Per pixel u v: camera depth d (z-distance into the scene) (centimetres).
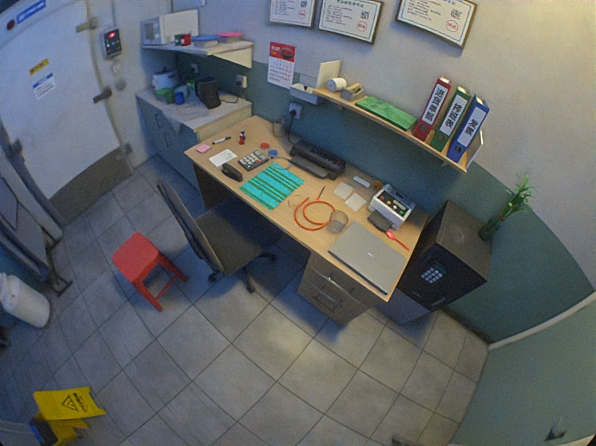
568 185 51.2
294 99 137.5
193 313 143.7
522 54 41.4
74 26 71.0
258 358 131.3
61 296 122.2
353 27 83.2
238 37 127.3
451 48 63.5
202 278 161.0
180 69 191.9
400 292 131.0
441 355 136.2
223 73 160.2
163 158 238.2
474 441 66.1
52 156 121.3
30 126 86.4
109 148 176.2
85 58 101.0
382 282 92.1
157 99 162.6
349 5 75.5
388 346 142.1
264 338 140.4
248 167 127.1
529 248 82.6
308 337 143.8
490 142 76.3
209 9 120.5
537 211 71.4
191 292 153.0
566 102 35.6
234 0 105.6
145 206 194.2
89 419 68.5
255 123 160.9
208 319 143.0
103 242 163.6
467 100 60.5
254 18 109.8
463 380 120.3
